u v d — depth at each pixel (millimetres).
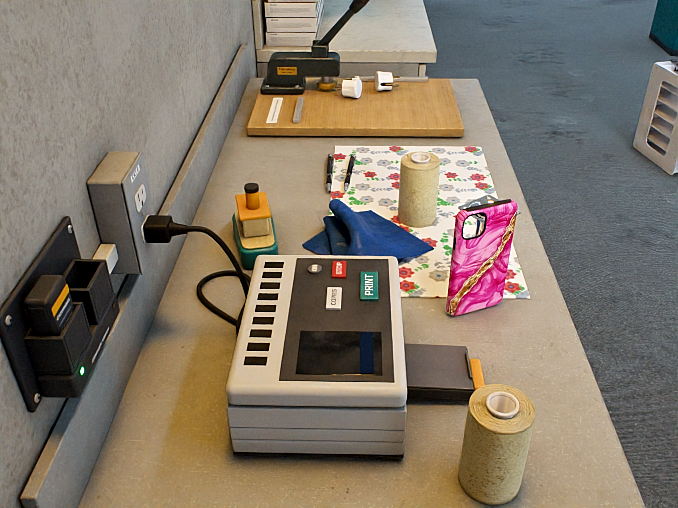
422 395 728
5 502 533
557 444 690
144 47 862
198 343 818
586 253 2489
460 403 736
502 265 837
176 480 656
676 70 2902
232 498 639
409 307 874
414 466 668
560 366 783
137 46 835
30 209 569
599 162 3096
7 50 529
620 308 2224
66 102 636
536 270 940
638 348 2064
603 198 2823
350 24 1936
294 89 1421
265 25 1801
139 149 847
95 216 704
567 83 3932
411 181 987
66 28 634
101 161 723
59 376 567
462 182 1147
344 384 626
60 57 622
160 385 761
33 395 565
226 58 1383
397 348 666
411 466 668
